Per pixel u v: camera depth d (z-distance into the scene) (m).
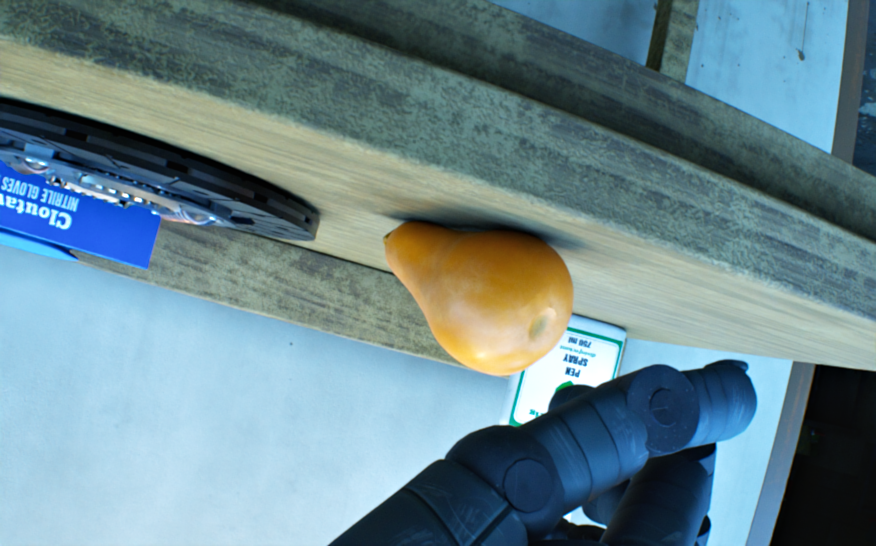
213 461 0.865
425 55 0.344
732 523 1.086
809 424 5.605
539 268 0.362
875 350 0.474
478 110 0.306
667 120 0.383
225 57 0.276
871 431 5.697
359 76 0.291
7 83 0.328
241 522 0.873
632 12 1.040
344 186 0.388
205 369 0.865
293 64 0.284
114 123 0.370
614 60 0.374
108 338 0.831
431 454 0.946
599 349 0.803
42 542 0.799
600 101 0.371
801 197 0.410
